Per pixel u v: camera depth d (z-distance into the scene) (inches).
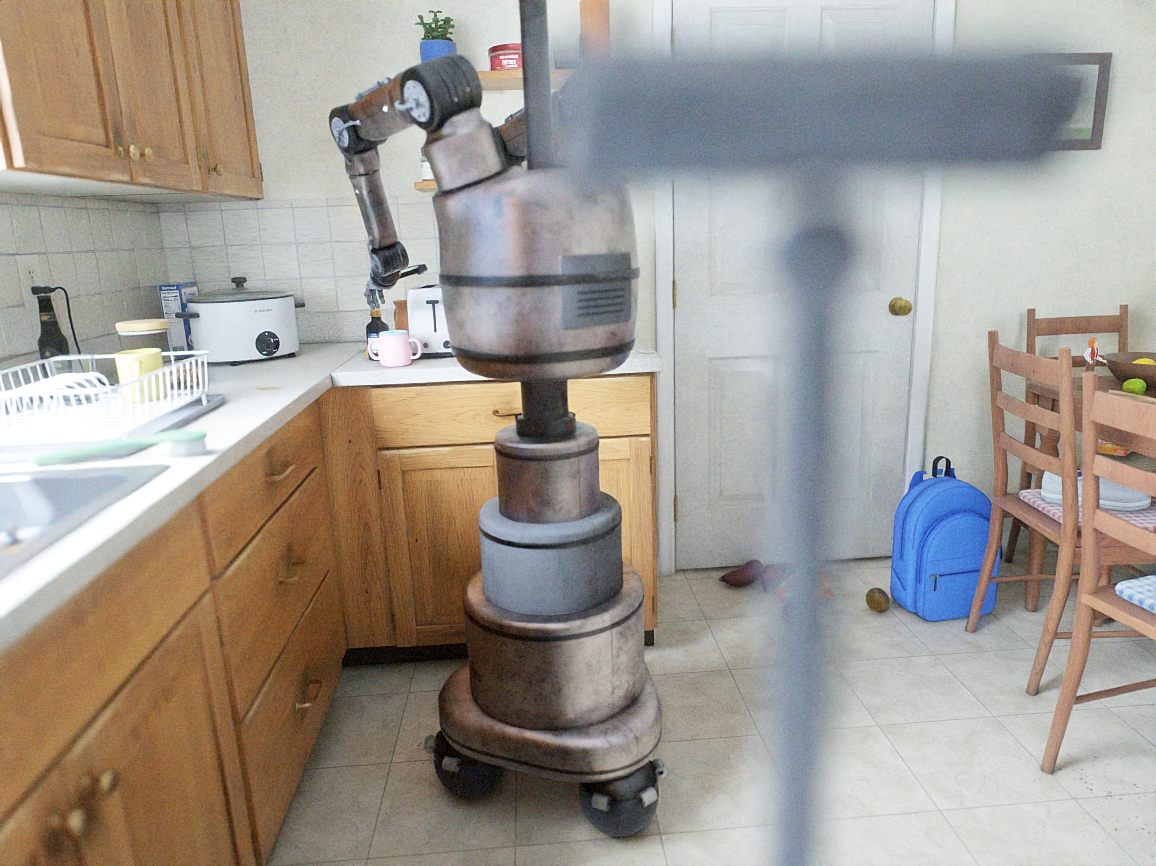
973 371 111.45
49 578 32.48
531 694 62.50
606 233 55.84
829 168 7.06
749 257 105.38
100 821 37.46
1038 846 63.08
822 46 6.87
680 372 108.36
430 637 89.02
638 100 6.32
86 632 37.12
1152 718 78.50
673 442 110.68
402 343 81.58
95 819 37.06
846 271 7.06
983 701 82.25
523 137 69.27
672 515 112.88
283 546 66.50
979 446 114.24
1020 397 112.91
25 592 31.09
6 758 31.19
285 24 94.60
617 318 57.81
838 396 7.55
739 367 109.05
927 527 97.82
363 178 67.11
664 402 108.74
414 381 80.71
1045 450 95.19
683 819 67.32
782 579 8.12
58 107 55.13
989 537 93.39
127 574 41.09
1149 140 105.54
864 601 104.80
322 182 99.14
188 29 77.87
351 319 102.60
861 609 102.67
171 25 74.02
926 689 84.71
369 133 62.25
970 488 98.04
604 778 62.14
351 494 85.20
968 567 97.79
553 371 56.94
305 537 72.93
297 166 98.48
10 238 69.54
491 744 64.14
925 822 66.02
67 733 35.24
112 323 85.98
